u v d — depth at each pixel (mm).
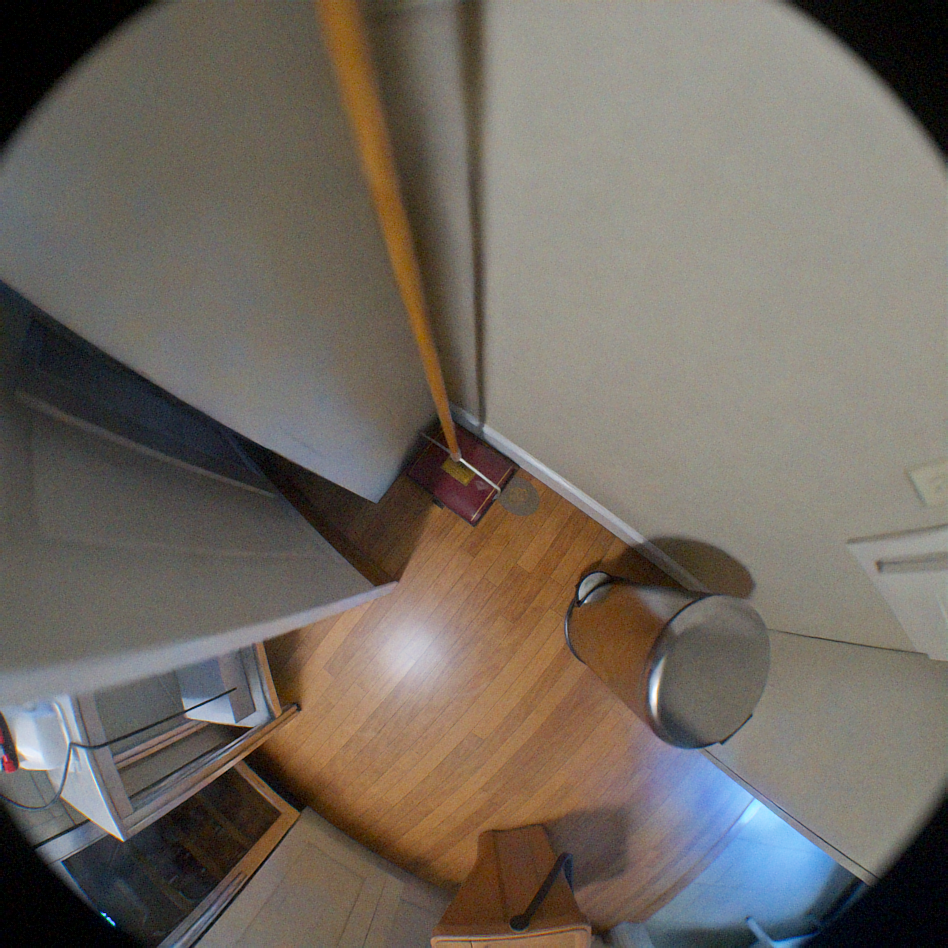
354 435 651
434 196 309
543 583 911
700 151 118
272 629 329
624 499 719
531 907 330
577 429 606
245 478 658
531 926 275
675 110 102
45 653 66
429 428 992
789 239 123
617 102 120
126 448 319
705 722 342
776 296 166
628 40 70
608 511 849
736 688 351
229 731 778
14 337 136
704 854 535
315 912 297
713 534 542
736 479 379
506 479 918
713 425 342
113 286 136
